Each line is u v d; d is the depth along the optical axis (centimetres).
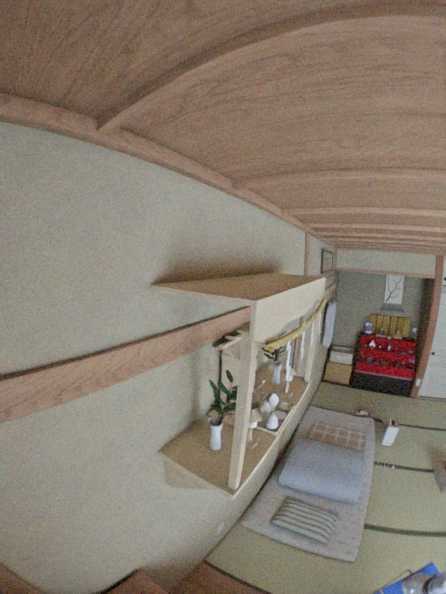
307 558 87.5
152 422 57.6
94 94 27.9
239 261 88.7
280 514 128.3
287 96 29.1
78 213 38.8
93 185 40.4
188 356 68.5
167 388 61.9
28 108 24.9
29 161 29.6
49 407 33.6
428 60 12.7
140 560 50.7
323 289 96.9
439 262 253.4
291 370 90.1
